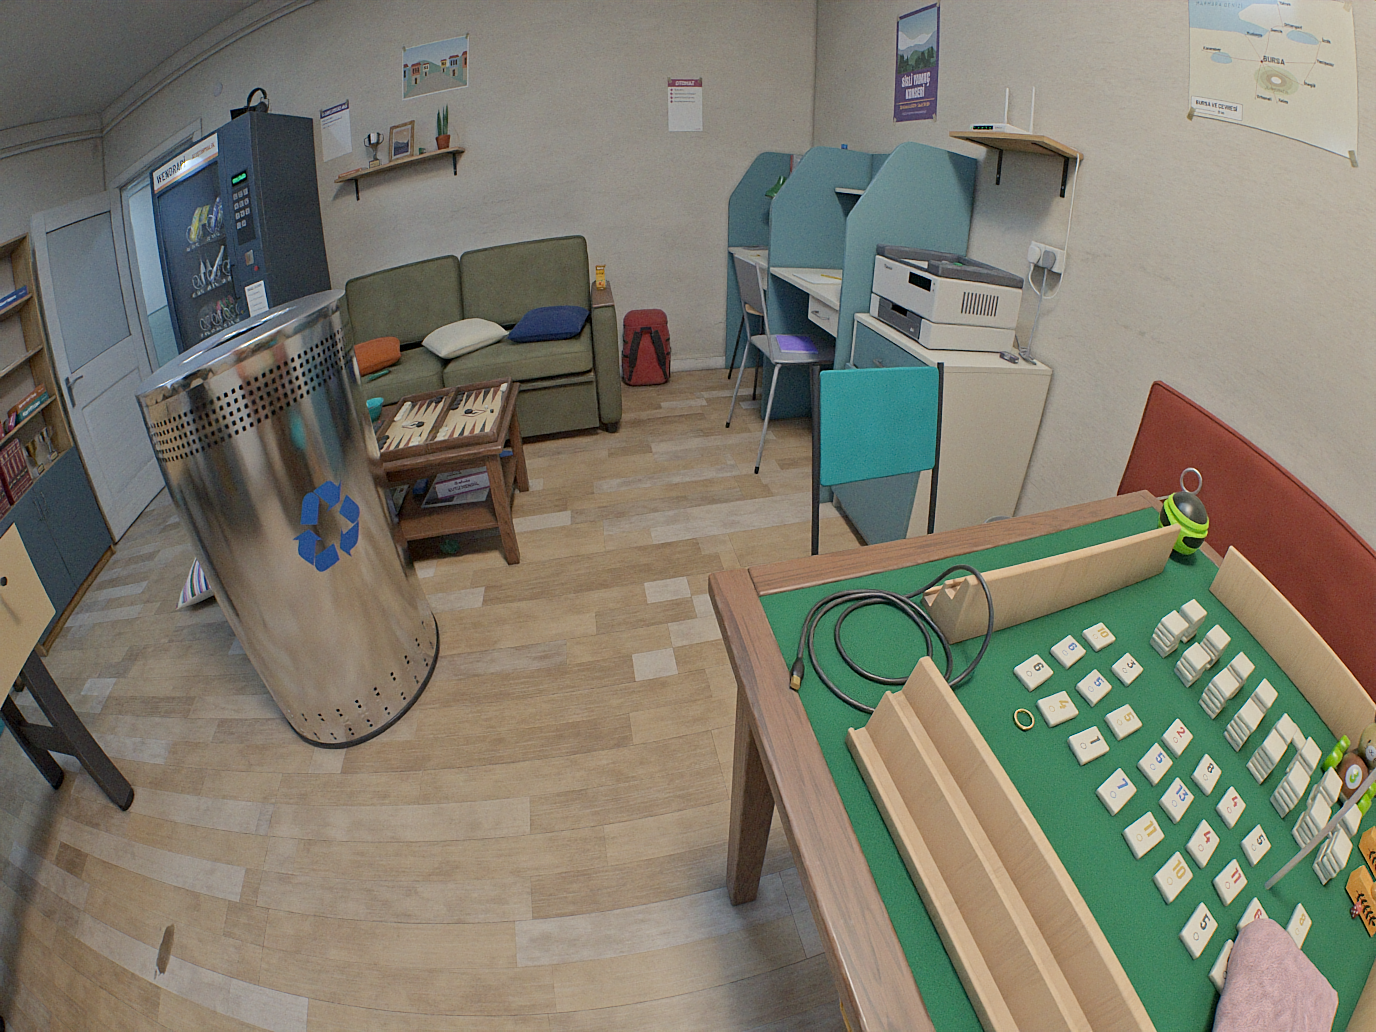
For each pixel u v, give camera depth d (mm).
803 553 1830
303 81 1645
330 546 925
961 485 1508
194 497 657
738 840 728
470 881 889
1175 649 436
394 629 1154
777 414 2719
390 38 1740
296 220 1829
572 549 1819
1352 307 393
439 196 2339
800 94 2555
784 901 913
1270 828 239
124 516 1736
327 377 854
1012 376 1346
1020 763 357
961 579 469
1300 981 100
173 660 1156
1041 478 1510
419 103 2016
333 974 636
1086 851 286
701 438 2530
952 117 1549
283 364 727
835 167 2108
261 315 916
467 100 2106
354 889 804
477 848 953
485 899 864
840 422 911
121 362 1632
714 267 3024
